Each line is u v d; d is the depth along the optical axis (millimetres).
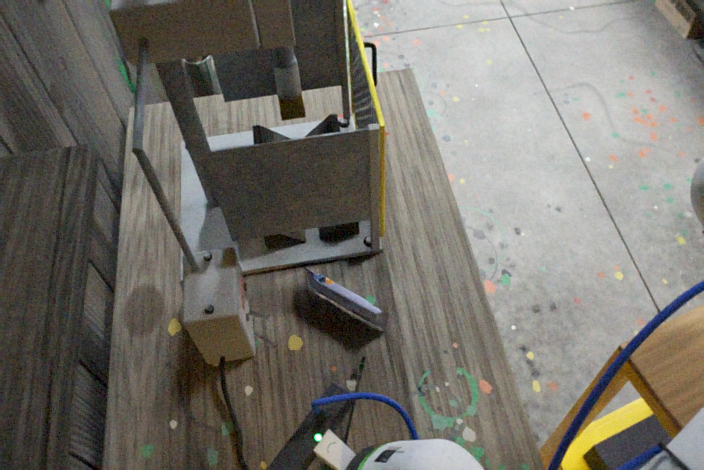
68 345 431
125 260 1100
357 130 831
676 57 2626
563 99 2505
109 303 1090
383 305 1025
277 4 820
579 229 2130
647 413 1603
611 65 2613
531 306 1966
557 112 2479
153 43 809
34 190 512
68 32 1093
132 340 1007
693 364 1023
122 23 778
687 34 2671
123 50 1442
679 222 2129
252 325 997
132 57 821
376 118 897
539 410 1770
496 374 947
